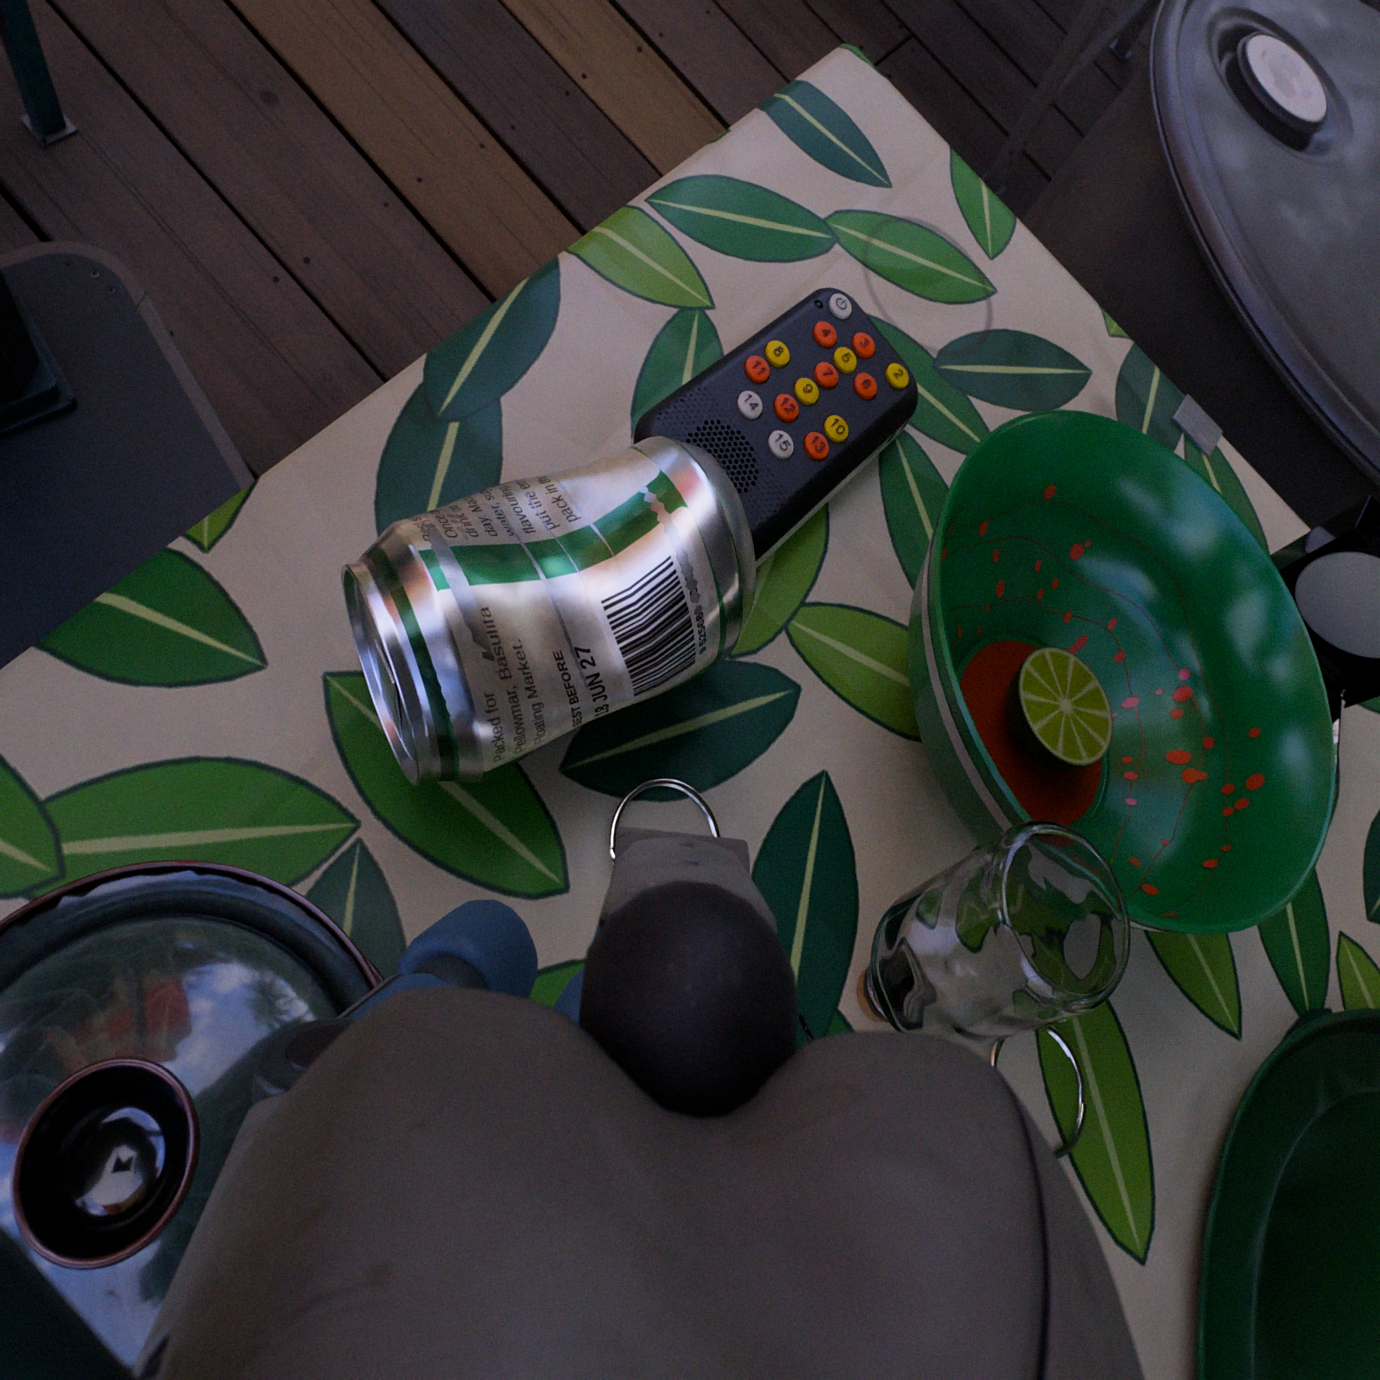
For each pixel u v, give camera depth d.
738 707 0.322
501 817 0.283
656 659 0.266
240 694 0.271
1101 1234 0.298
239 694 0.271
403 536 0.244
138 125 1.192
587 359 0.352
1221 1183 0.304
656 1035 0.079
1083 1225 0.074
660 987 0.080
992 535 0.349
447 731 0.238
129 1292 0.159
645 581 0.267
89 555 0.748
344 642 0.286
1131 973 0.335
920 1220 0.065
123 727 0.258
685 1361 0.057
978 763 0.265
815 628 0.343
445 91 1.378
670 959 0.082
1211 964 0.348
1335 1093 0.341
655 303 0.372
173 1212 0.155
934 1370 0.060
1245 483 0.452
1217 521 0.336
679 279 0.380
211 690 0.268
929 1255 0.064
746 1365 0.059
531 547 0.269
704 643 0.274
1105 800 0.348
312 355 1.158
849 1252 0.065
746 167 0.416
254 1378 0.054
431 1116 0.066
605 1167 0.066
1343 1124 0.324
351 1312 0.055
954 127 1.752
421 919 0.266
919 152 0.461
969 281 0.439
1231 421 0.571
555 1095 0.070
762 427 0.344
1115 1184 0.306
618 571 0.268
